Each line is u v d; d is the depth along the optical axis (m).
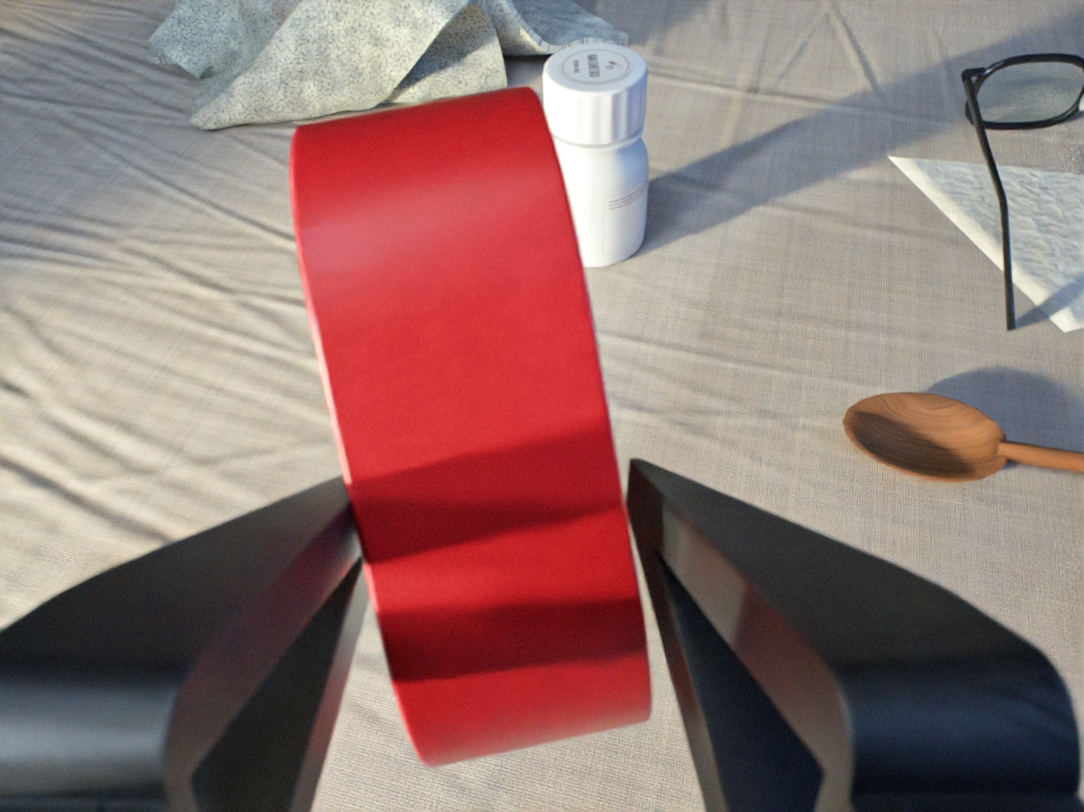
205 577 0.090
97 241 0.402
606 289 0.364
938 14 0.504
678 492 0.123
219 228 0.404
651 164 0.421
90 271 0.388
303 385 0.336
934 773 0.070
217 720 0.078
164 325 0.362
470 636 0.123
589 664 0.126
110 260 0.392
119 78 0.502
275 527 0.107
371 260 0.115
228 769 0.104
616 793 0.233
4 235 0.408
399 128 0.126
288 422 0.324
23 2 0.575
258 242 0.396
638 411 0.319
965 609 0.083
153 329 0.361
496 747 0.137
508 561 0.121
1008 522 0.281
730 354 0.336
